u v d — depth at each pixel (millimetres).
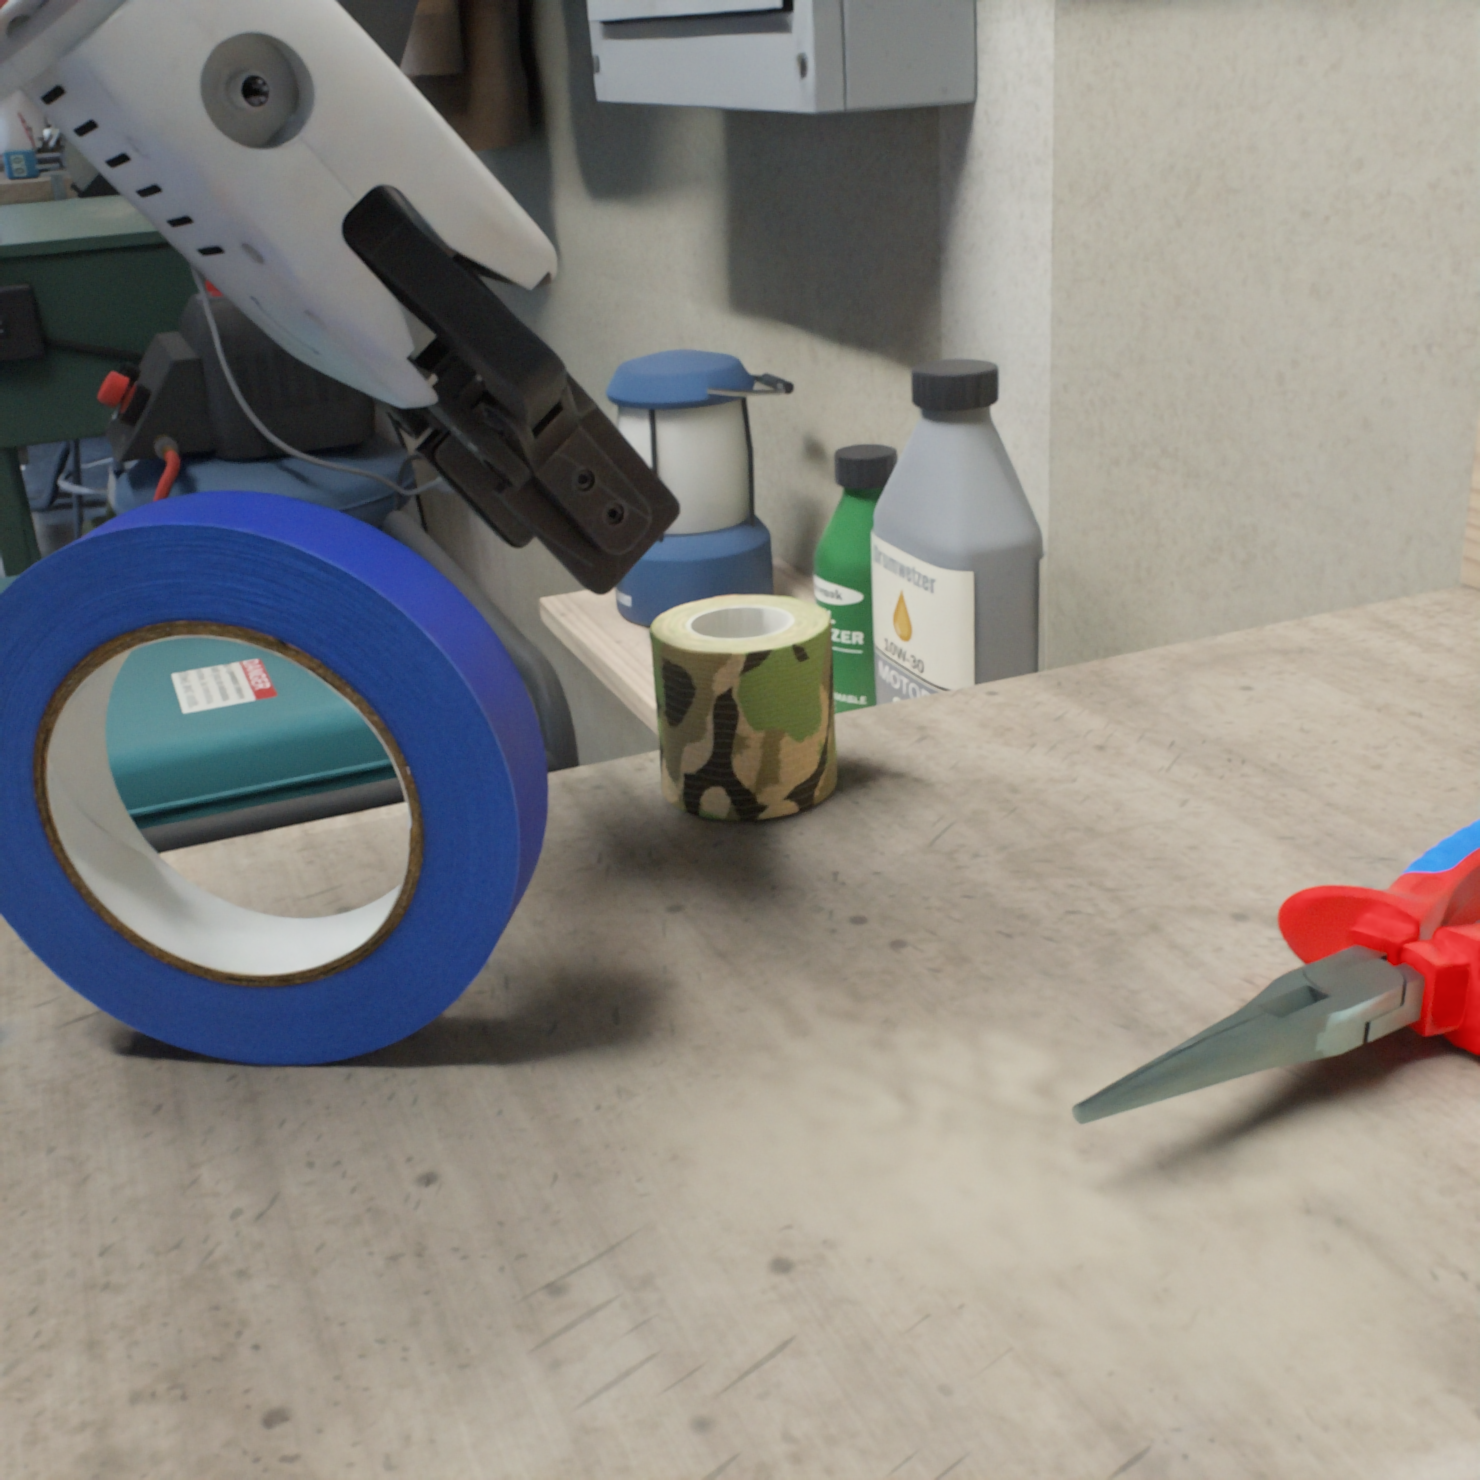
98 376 2523
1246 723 529
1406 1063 358
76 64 319
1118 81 805
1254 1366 281
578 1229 322
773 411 1271
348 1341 298
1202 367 791
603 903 442
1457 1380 276
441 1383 287
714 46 993
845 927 424
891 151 1023
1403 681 555
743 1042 379
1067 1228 315
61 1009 406
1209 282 773
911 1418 275
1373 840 453
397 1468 270
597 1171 338
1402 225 659
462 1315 302
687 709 474
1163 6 764
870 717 549
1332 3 669
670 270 1412
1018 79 882
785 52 907
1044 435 929
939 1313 297
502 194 359
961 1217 318
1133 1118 345
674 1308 301
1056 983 395
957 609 815
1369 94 660
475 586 1650
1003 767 508
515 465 395
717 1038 381
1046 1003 387
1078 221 859
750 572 1162
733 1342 293
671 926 429
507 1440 275
